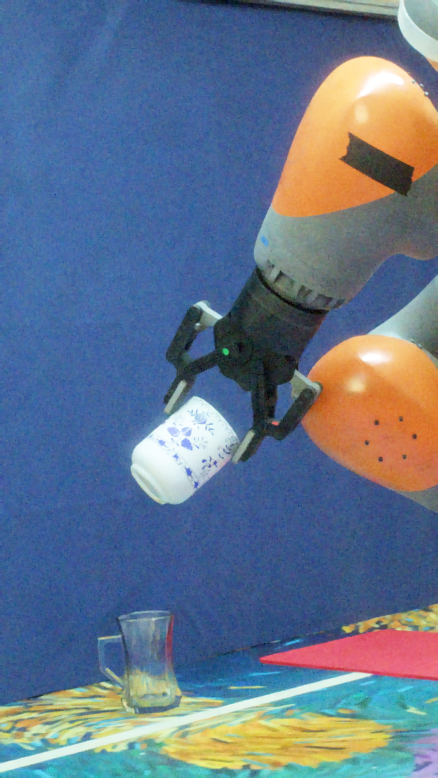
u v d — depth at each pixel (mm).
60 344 2171
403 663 2123
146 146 2283
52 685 2143
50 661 2143
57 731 1900
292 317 1513
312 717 1865
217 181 2371
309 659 2206
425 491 1636
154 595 2255
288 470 2434
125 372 2242
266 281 1521
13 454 2119
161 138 2303
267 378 1560
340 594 2487
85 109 2219
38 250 2157
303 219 1463
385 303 2585
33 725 1944
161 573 2264
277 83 2455
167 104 2314
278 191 1491
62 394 2170
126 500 2233
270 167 2439
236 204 2393
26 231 2148
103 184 2233
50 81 2181
